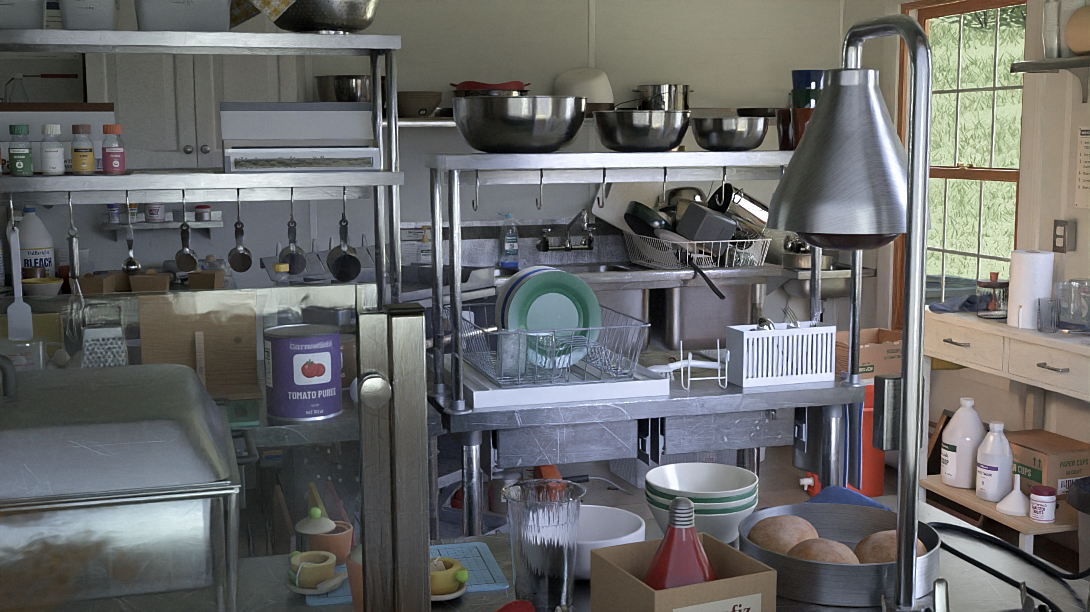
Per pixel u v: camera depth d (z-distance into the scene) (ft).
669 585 4.096
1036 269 12.638
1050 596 4.828
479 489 8.953
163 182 8.801
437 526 10.513
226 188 9.700
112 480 3.683
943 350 13.954
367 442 2.758
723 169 9.783
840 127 4.539
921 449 14.543
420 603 2.823
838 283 18.423
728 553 4.331
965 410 14.211
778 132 19.004
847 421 10.147
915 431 4.349
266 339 8.555
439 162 8.660
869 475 16.360
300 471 12.646
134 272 9.649
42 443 3.669
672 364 9.800
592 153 8.737
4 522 3.628
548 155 8.649
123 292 15.168
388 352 2.742
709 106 18.635
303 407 8.495
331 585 4.838
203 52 9.574
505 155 8.563
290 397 8.486
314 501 10.431
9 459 3.632
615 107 18.224
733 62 18.656
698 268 16.345
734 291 16.783
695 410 9.205
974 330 13.394
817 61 19.040
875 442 4.451
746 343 9.495
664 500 5.348
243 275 17.029
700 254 16.850
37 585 3.676
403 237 17.458
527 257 17.960
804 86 18.478
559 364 9.726
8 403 3.956
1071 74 14.279
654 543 4.400
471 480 8.906
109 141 9.213
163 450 3.749
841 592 4.550
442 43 17.400
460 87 16.839
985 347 13.224
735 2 18.547
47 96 16.057
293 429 8.386
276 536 10.554
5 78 15.893
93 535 3.703
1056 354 12.157
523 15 17.673
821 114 4.607
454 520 14.382
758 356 9.544
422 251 17.213
